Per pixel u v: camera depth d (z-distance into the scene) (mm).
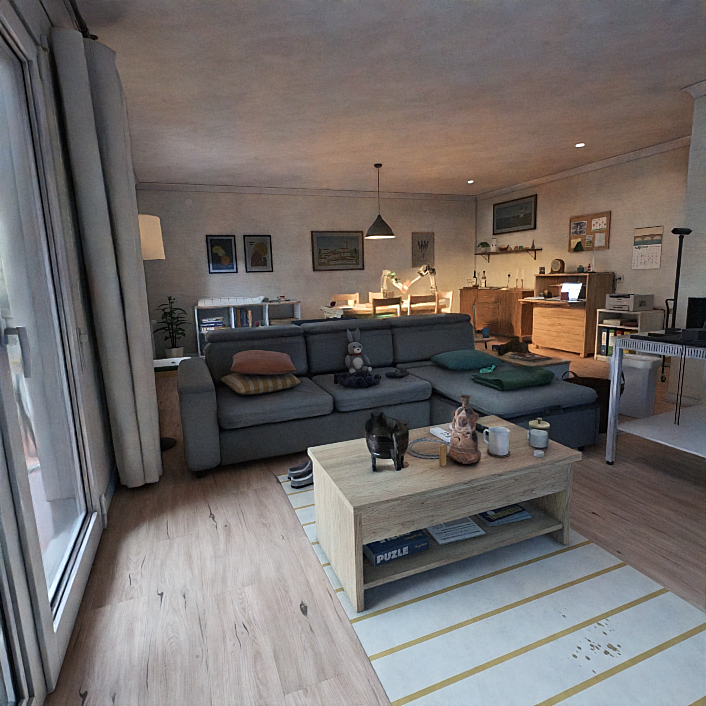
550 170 6129
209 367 3100
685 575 1676
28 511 1214
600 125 4235
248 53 2657
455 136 4434
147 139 4216
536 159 5482
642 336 2370
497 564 1764
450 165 5650
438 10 2281
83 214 2122
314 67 2863
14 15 1521
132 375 2351
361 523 1485
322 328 3378
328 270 7228
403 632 1446
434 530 1828
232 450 2633
